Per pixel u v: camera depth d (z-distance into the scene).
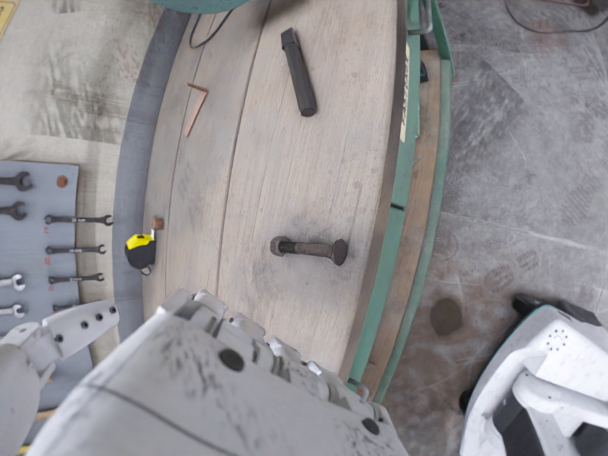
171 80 0.533
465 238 0.825
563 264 0.559
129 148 0.549
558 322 0.359
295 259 0.254
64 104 0.367
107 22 0.361
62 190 0.414
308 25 0.239
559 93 0.502
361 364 0.367
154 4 0.434
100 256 0.541
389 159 0.202
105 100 0.453
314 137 0.237
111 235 0.560
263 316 0.287
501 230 0.731
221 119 0.348
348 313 0.215
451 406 0.800
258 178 0.290
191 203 0.403
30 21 0.187
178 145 0.456
